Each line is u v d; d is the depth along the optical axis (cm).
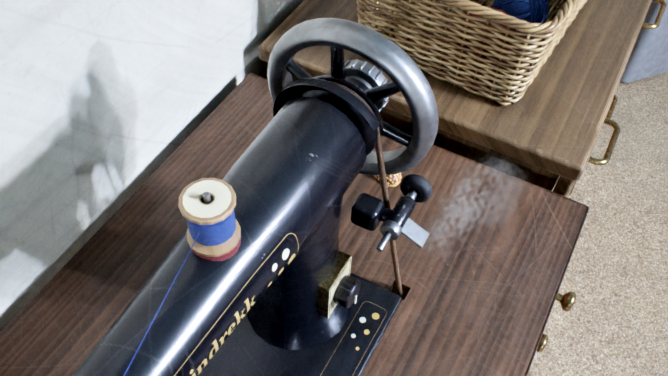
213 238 36.5
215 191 36.1
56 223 64.3
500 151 74.2
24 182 58.0
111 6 58.9
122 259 65.1
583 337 144.8
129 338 34.8
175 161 73.5
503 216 69.6
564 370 139.8
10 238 59.2
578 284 153.5
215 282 37.4
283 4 88.9
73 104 59.6
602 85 78.8
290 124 44.3
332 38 45.9
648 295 152.0
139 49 64.9
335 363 58.0
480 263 65.7
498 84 77.6
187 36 71.5
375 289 62.9
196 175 72.2
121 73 63.9
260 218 40.0
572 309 149.2
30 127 55.9
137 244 66.3
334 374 57.3
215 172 72.6
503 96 74.5
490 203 70.7
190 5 69.7
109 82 62.9
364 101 47.3
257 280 39.6
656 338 145.1
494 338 60.5
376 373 58.1
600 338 144.8
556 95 77.5
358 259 65.7
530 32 65.3
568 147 72.1
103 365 33.9
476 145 77.0
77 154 62.9
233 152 74.5
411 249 66.6
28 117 55.3
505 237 67.8
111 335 35.3
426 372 58.3
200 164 73.3
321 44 47.2
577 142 72.6
